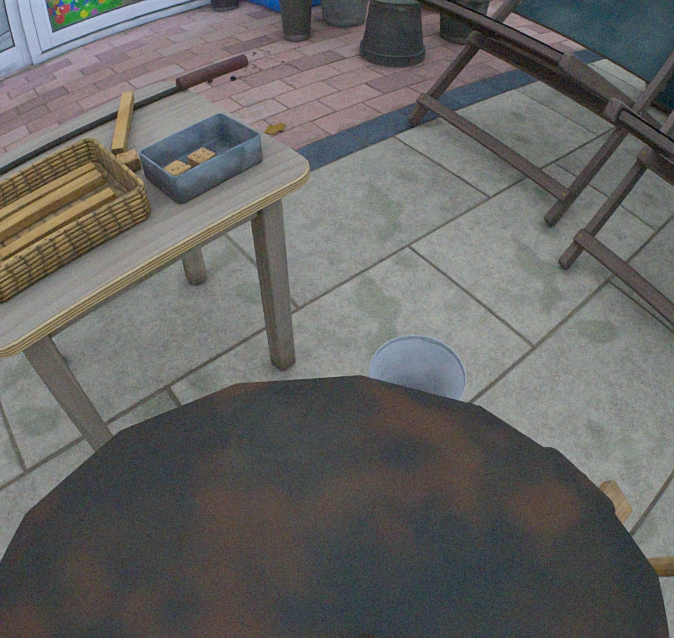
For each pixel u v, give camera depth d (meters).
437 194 1.306
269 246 0.734
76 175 0.625
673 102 1.641
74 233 0.528
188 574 0.333
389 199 1.290
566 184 1.349
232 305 1.069
